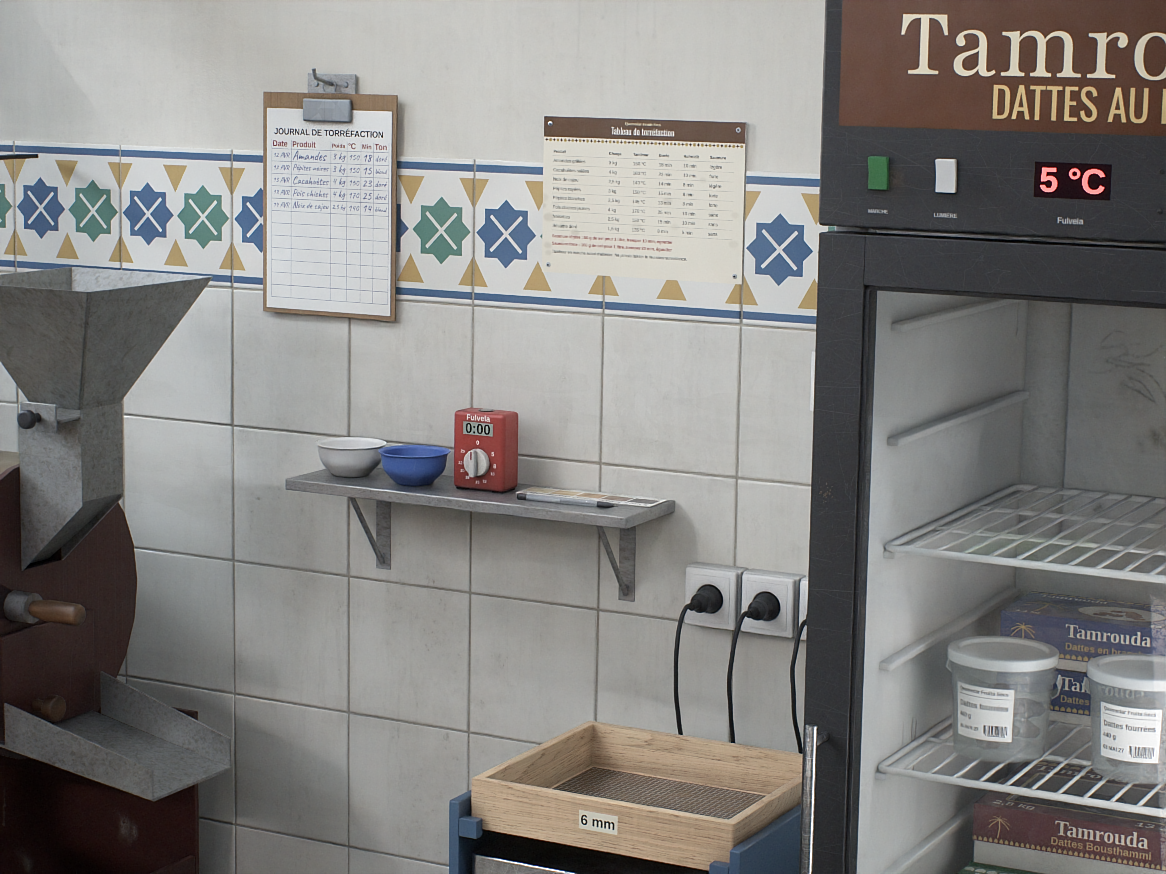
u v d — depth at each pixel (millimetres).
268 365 3618
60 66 3733
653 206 3295
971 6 2386
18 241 3807
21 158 3700
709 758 3109
